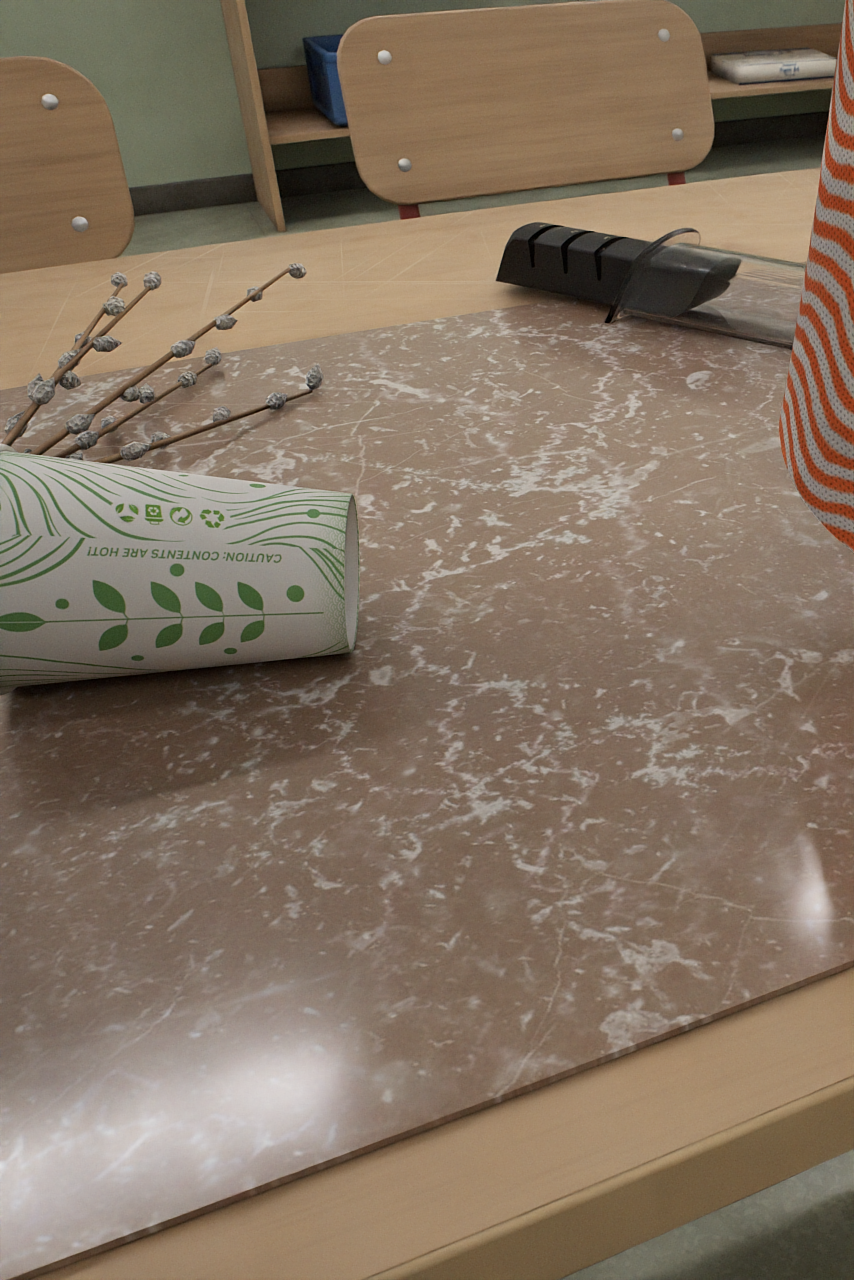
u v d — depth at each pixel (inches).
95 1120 11.85
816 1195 40.21
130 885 14.47
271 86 133.63
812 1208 39.82
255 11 130.80
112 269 33.75
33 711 17.20
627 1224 11.86
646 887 14.57
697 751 16.65
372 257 34.56
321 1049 12.61
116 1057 12.47
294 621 17.17
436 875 14.69
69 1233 10.89
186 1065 12.41
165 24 127.62
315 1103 12.07
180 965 13.48
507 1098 12.26
